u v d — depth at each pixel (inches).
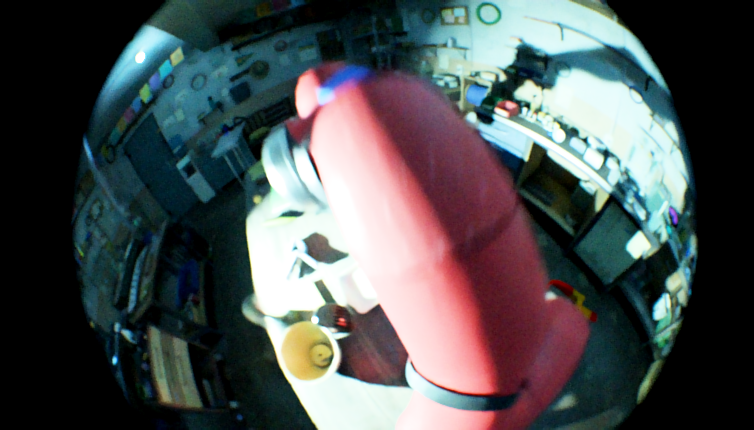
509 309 2.84
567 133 39.54
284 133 5.93
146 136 48.13
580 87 29.37
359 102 3.16
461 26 49.70
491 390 2.88
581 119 36.34
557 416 17.50
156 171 67.10
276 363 40.49
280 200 34.93
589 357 24.76
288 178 5.99
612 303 30.84
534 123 43.77
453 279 2.91
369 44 94.62
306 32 79.45
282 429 26.77
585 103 31.31
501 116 46.56
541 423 18.50
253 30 58.41
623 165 24.01
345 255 25.98
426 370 3.86
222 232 77.22
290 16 60.61
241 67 72.55
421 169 2.88
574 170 49.26
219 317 49.47
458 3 40.30
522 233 3.10
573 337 4.10
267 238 29.82
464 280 2.87
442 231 2.86
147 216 72.87
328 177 3.84
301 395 14.74
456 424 3.07
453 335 3.07
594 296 35.82
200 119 71.53
